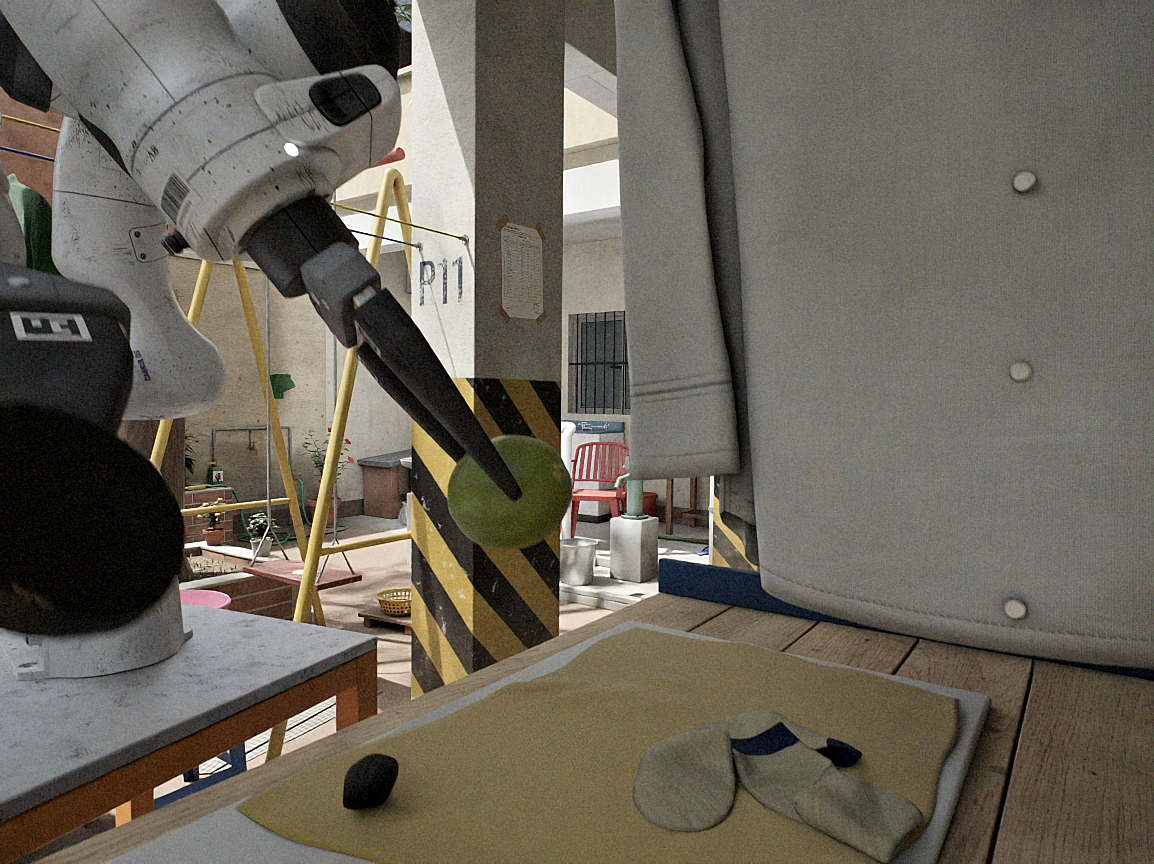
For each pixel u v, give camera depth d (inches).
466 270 88.10
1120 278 14.31
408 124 231.96
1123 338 14.21
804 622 37.73
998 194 15.26
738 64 17.94
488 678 29.67
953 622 15.55
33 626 4.40
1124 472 13.94
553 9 98.06
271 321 247.79
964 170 15.57
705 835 18.26
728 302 19.07
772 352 17.58
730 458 18.39
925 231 16.14
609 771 21.36
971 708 26.09
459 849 17.58
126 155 13.65
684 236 18.88
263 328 245.50
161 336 32.95
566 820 18.85
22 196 46.68
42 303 9.11
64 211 30.44
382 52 17.41
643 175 19.77
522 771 21.31
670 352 19.32
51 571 4.48
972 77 15.39
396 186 97.68
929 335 16.14
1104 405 14.31
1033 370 15.12
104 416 7.66
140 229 31.50
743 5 17.81
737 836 18.23
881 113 16.53
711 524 180.19
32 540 4.44
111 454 5.17
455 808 19.35
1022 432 15.12
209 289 230.15
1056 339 14.93
